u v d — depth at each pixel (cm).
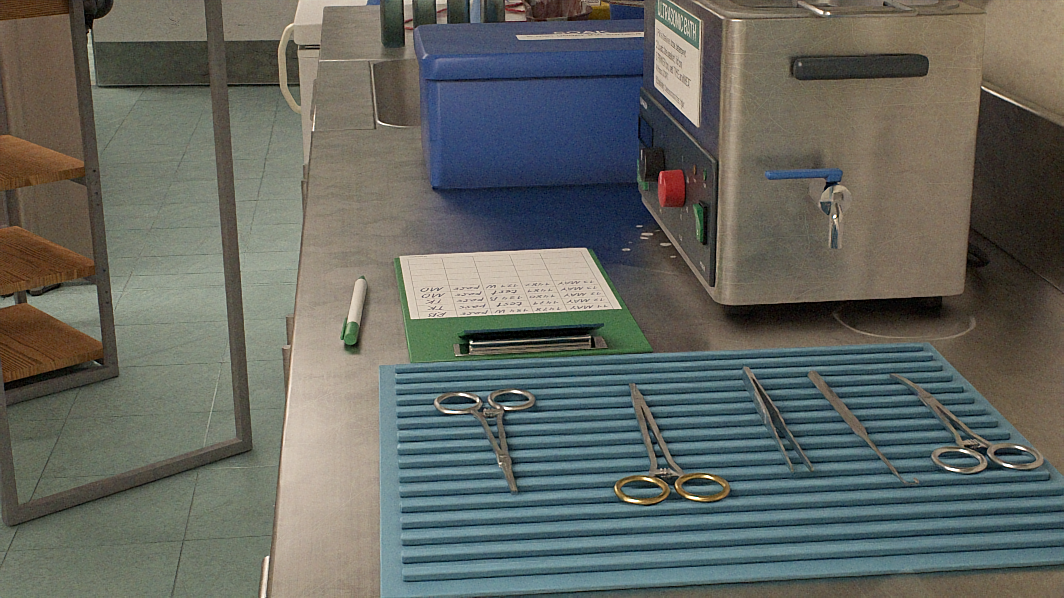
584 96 141.3
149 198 494.5
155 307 389.6
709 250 106.4
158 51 677.1
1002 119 121.3
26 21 383.1
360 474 83.4
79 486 282.8
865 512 76.8
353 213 135.0
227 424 317.2
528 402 90.0
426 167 149.0
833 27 101.1
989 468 82.8
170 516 277.1
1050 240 113.7
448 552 73.1
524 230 129.4
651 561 72.3
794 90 102.0
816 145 103.4
